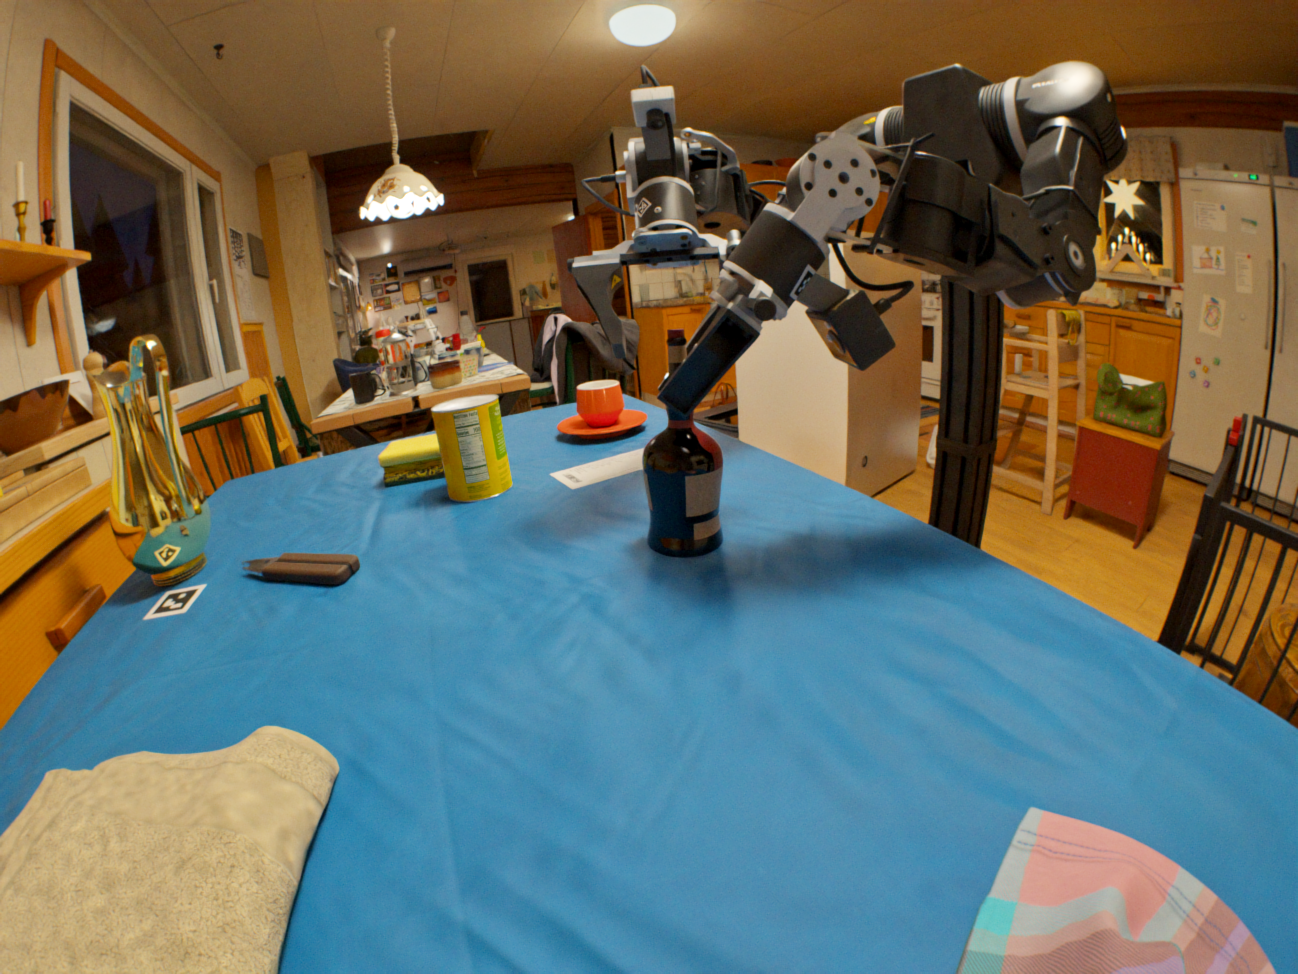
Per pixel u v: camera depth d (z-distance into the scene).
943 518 0.606
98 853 0.125
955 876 0.134
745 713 0.240
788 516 0.438
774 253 0.312
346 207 4.347
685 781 0.208
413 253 8.356
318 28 1.577
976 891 0.125
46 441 0.557
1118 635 0.212
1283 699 0.331
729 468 0.567
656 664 0.286
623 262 0.435
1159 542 1.423
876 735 0.209
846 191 0.284
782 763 0.207
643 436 0.727
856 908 0.136
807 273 0.320
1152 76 1.363
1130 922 0.078
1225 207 1.143
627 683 0.274
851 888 0.144
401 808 0.204
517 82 2.723
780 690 0.251
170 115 1.533
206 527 0.467
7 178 0.609
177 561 0.433
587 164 4.613
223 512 0.655
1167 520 1.542
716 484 0.382
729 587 0.350
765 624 0.305
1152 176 1.734
